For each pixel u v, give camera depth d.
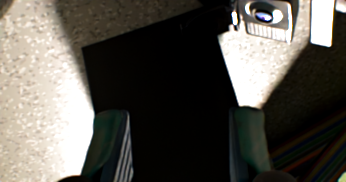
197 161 0.401
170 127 0.413
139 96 0.426
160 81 0.429
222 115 0.413
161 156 0.405
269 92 0.546
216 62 0.431
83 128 0.513
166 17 0.451
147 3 0.437
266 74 0.527
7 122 0.483
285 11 0.406
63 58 0.452
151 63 0.437
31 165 0.529
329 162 0.564
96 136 0.250
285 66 0.527
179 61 0.435
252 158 0.231
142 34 0.448
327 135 0.584
